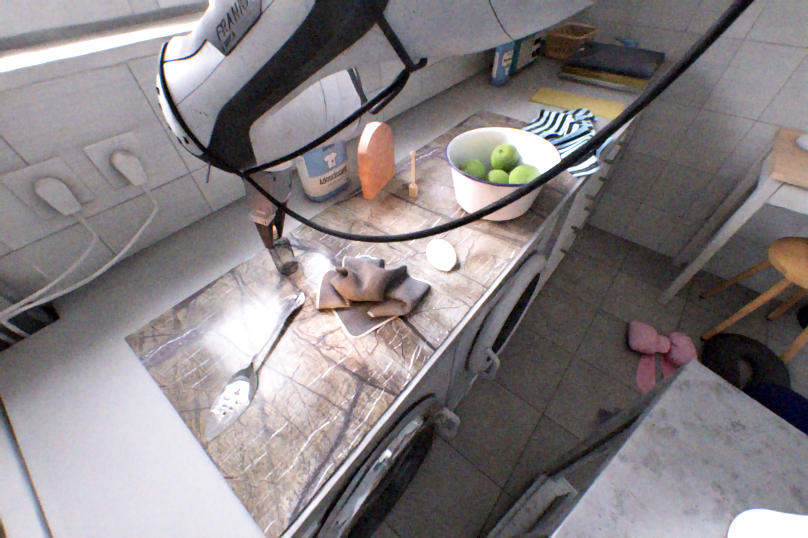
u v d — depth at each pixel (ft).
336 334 1.753
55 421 1.487
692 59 0.347
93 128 1.773
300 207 2.512
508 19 0.525
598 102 3.685
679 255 5.834
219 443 1.406
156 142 2.020
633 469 1.394
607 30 4.842
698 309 5.370
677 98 4.788
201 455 1.384
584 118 3.311
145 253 2.206
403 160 2.928
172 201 2.246
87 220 1.937
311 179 2.382
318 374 1.605
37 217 1.766
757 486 1.346
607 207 6.364
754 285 5.556
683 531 1.255
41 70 1.553
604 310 5.390
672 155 5.225
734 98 4.423
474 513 3.633
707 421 1.516
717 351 4.617
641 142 5.388
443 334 1.741
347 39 0.535
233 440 1.413
